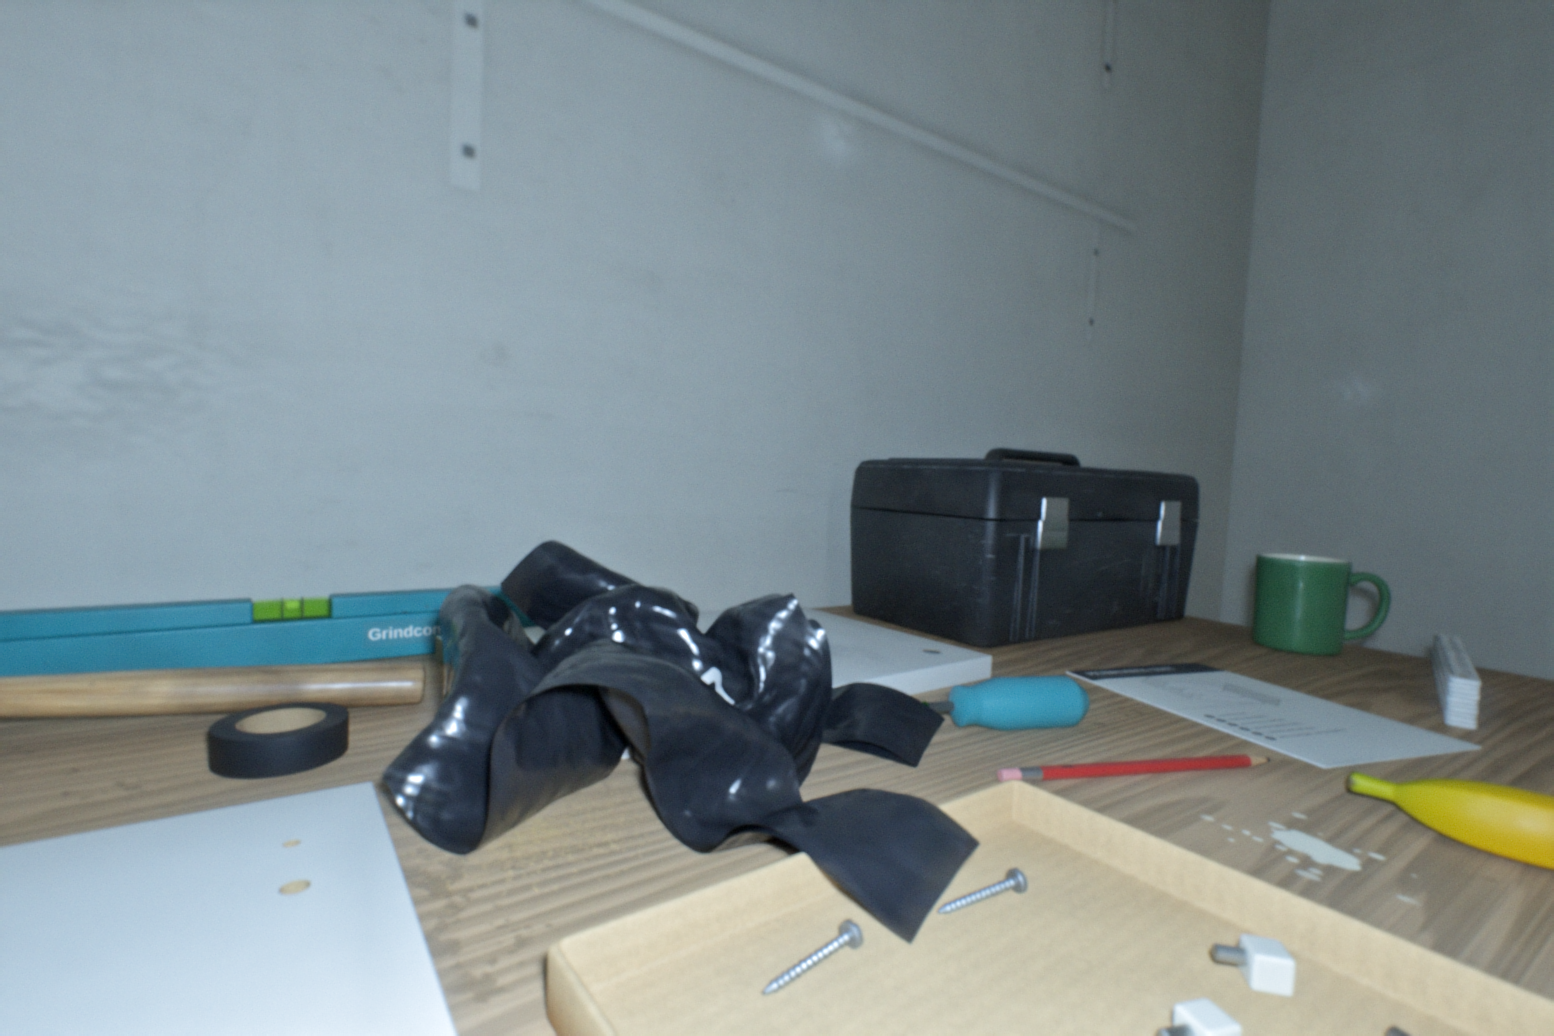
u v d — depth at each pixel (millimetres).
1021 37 1051
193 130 540
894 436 966
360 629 560
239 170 557
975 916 259
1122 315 1248
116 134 517
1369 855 325
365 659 564
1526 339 1167
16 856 245
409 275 628
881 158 918
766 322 839
